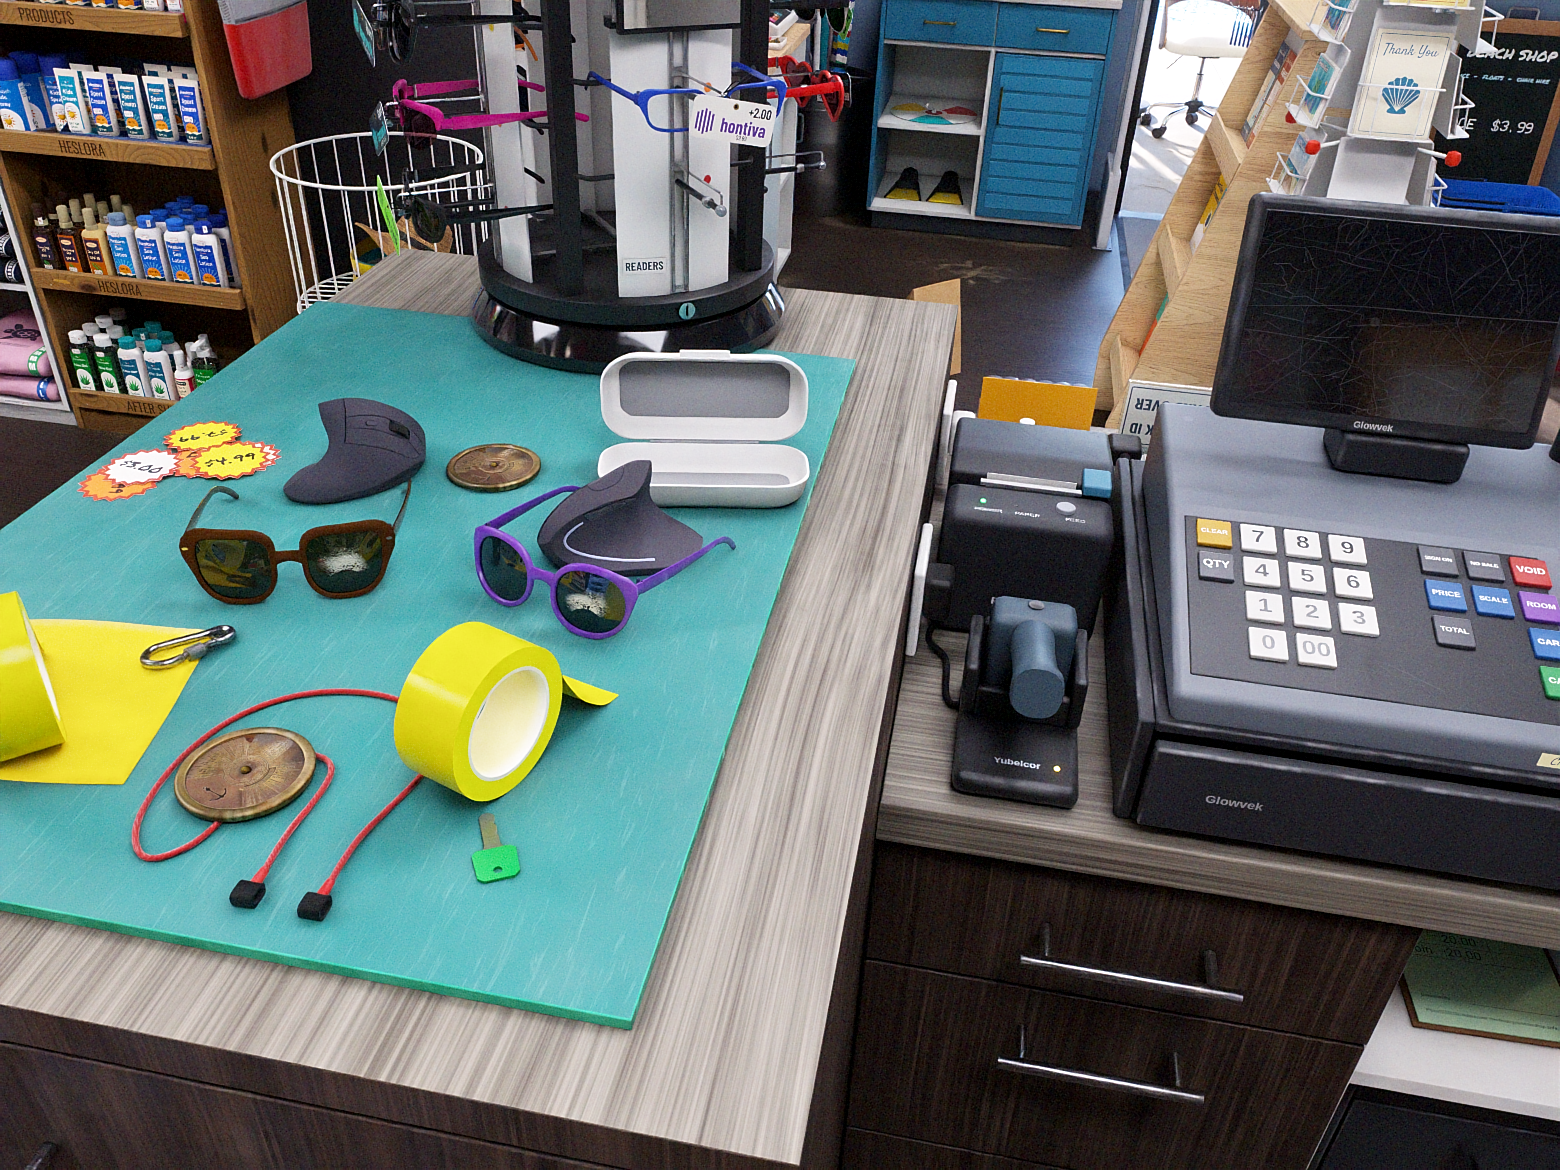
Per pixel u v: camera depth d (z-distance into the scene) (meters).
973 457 1.115
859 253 4.739
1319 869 0.897
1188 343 2.973
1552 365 0.966
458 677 0.656
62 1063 0.609
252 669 0.794
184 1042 0.577
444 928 0.626
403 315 1.290
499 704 0.731
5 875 0.645
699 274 1.184
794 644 0.850
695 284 1.187
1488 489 1.014
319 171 3.238
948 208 4.927
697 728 0.761
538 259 1.249
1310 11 2.761
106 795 0.696
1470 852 0.864
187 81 2.778
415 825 0.685
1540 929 0.884
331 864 0.659
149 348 3.170
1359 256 0.965
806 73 1.271
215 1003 0.594
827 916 0.652
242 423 1.076
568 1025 0.591
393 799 0.701
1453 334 0.970
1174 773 0.875
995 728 0.981
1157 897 0.958
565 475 1.019
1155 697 0.897
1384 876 0.893
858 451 1.089
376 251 3.091
